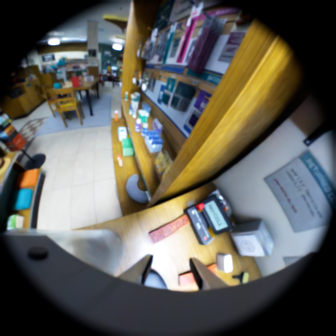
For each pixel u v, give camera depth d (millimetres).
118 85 4656
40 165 812
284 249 122
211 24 121
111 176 1157
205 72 280
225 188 334
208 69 263
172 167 183
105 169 1186
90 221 768
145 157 513
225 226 208
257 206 221
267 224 186
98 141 1444
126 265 145
